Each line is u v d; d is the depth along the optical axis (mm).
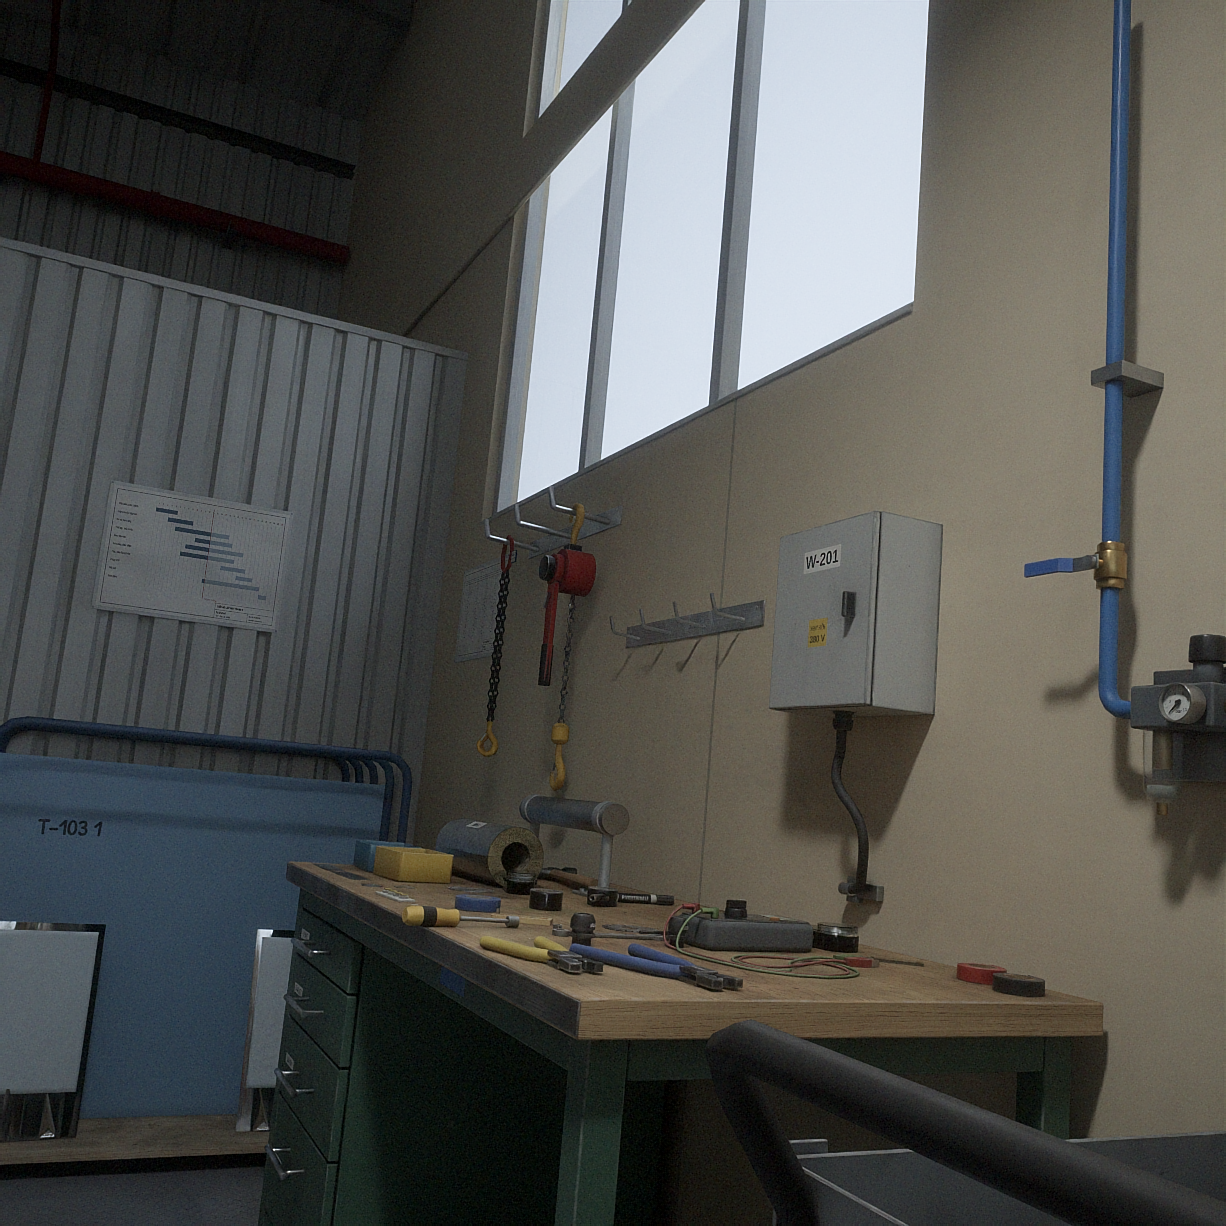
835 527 1889
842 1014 1268
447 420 4366
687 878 2410
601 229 3473
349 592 4147
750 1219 2047
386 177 6350
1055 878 1554
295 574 4066
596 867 2798
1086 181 1688
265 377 4105
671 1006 1182
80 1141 2984
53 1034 3025
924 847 1789
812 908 2018
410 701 4195
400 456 4282
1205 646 1314
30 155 6464
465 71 5106
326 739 4074
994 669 1711
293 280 7014
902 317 2033
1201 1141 798
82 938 3108
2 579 3674
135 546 3848
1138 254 1582
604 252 3425
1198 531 1434
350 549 4180
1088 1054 1467
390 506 4259
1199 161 1514
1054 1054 1422
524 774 3297
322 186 7151
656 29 3166
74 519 3800
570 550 2934
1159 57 1599
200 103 6885
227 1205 2825
